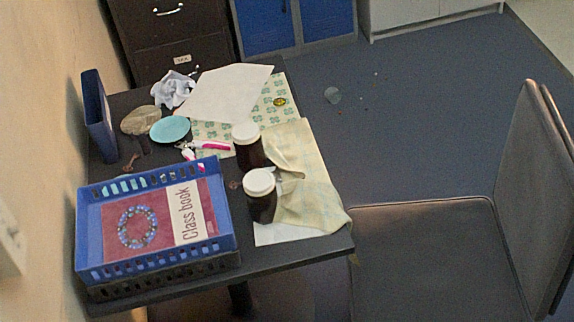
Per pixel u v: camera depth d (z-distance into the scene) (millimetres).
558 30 3174
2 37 1370
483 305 1646
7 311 1056
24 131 1365
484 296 1665
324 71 3194
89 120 1770
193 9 2822
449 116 2842
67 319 1349
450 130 2779
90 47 2344
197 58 2990
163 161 1785
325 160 2752
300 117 1837
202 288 1478
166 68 2992
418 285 1709
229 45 2978
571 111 2761
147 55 2927
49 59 1717
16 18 1506
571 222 1338
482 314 1629
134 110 1929
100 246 1503
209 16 2860
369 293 1711
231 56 3019
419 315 1645
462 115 2835
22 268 1041
